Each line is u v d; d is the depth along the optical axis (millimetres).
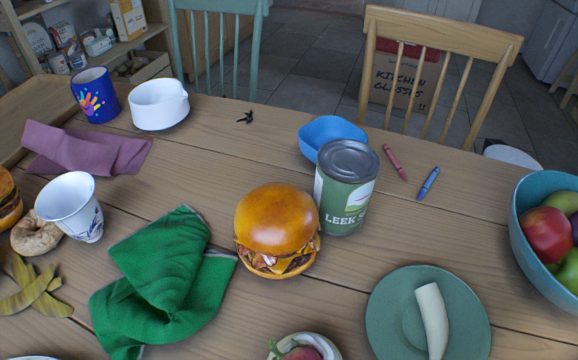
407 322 321
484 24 2913
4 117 641
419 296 320
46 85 748
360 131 504
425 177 489
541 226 302
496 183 479
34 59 1044
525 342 297
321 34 2961
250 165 510
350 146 380
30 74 1296
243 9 927
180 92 610
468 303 322
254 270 354
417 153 531
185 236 391
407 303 335
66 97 689
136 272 364
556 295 273
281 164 511
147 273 361
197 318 309
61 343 303
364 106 921
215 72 2361
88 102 565
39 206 340
